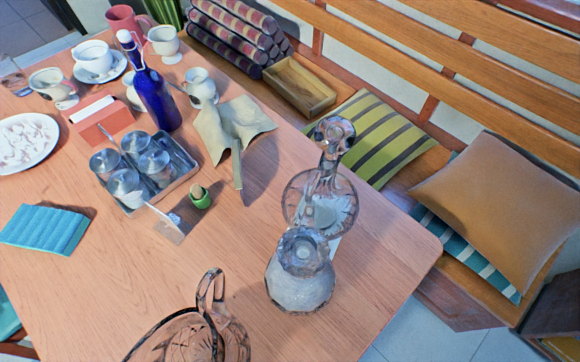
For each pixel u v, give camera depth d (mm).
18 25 2260
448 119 1153
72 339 555
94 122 734
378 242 641
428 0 889
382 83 1276
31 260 629
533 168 871
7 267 622
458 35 938
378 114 1096
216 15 1321
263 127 777
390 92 1276
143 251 636
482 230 789
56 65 926
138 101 797
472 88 1010
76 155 760
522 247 756
